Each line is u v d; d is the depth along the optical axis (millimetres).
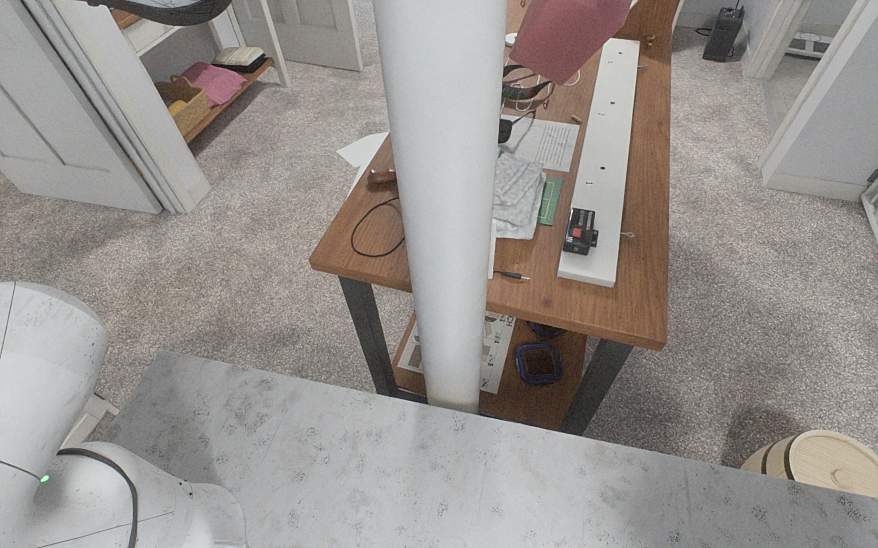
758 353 1595
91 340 346
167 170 2014
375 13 300
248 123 2641
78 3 1543
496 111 348
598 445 604
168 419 655
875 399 1476
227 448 625
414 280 506
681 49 2935
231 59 2648
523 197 825
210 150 2494
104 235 2119
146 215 2191
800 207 2020
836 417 1446
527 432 619
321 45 2899
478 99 322
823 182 2006
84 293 1908
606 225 809
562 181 914
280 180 2307
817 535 530
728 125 2414
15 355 298
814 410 1463
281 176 2326
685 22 3108
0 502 278
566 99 1096
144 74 1920
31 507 306
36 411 300
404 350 1396
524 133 1019
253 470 605
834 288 1748
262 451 620
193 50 2716
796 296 1733
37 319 317
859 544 523
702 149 2301
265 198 2227
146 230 2126
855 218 1965
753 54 2605
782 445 1124
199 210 2195
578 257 766
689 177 2176
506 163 867
